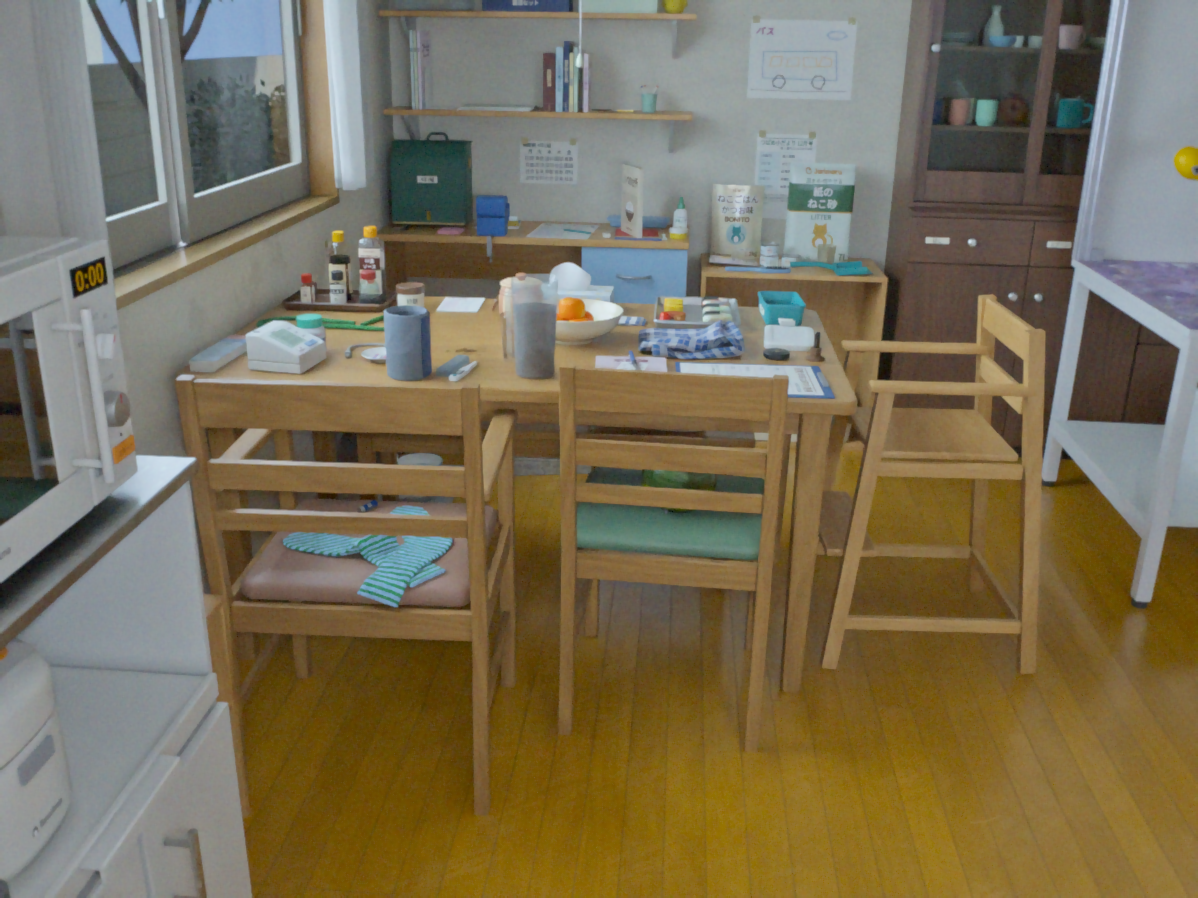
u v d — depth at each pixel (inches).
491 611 81.79
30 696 44.96
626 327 107.12
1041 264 142.52
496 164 160.37
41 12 63.57
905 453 96.51
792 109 154.21
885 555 114.96
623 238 148.55
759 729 89.17
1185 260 134.39
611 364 93.36
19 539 43.21
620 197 160.49
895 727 93.21
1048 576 119.89
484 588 76.46
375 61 148.92
